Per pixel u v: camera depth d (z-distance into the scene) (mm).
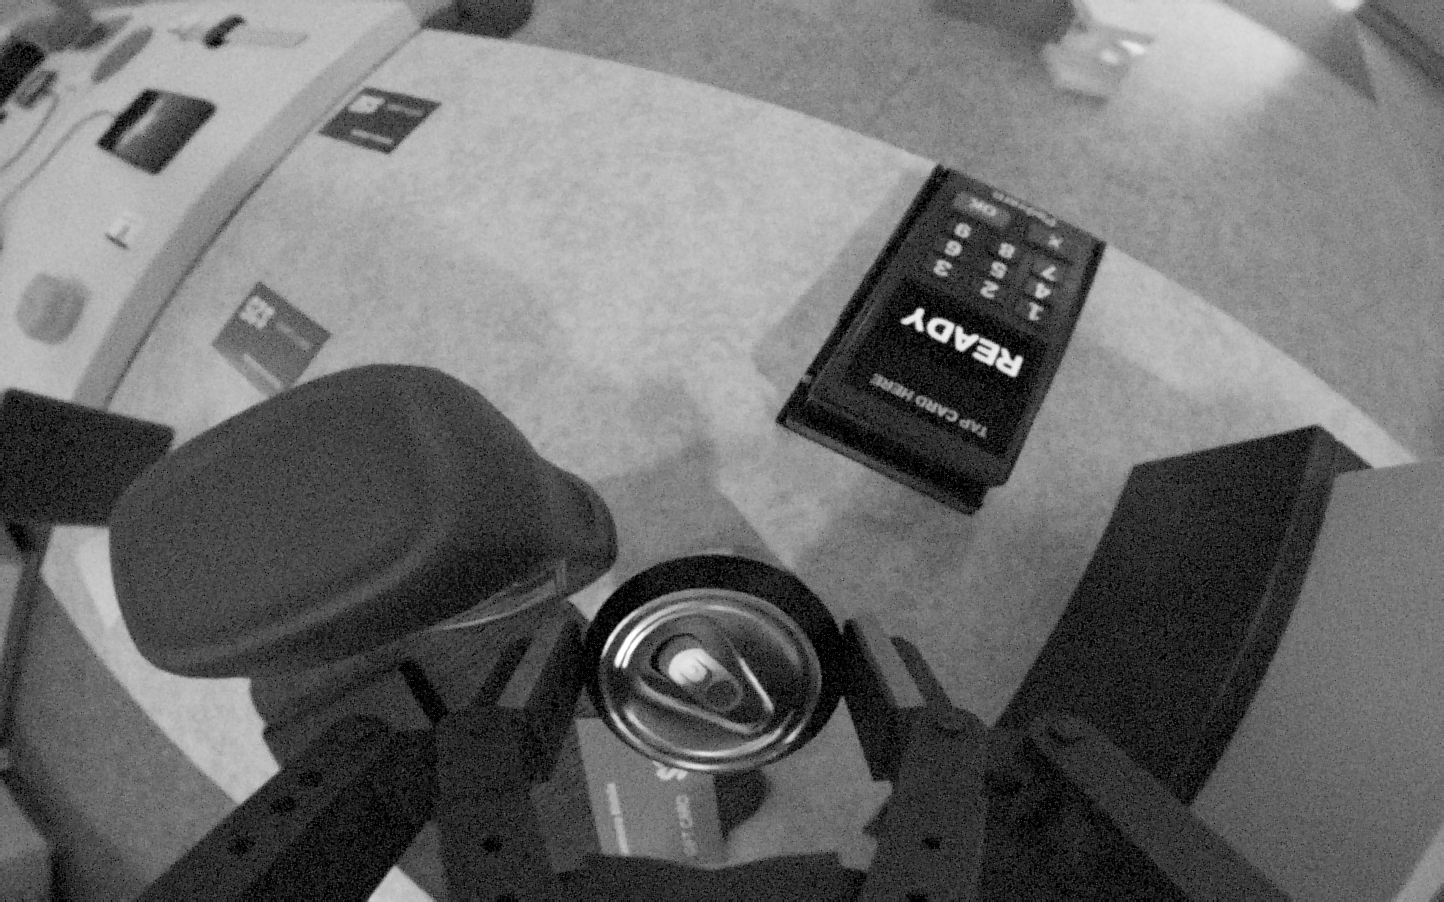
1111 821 53
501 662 104
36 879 775
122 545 67
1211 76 1381
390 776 68
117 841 976
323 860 51
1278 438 140
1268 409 229
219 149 265
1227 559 139
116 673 225
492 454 82
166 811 1011
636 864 54
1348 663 86
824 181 264
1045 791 70
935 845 52
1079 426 233
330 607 67
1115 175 1285
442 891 195
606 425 242
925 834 52
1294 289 1194
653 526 232
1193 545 159
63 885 904
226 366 261
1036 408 193
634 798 204
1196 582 147
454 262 264
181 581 67
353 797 60
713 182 267
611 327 252
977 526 226
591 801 205
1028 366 197
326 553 70
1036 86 1362
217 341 264
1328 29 1493
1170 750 115
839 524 229
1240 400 231
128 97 302
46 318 221
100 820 991
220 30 292
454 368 252
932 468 206
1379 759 62
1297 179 1278
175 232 254
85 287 251
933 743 75
